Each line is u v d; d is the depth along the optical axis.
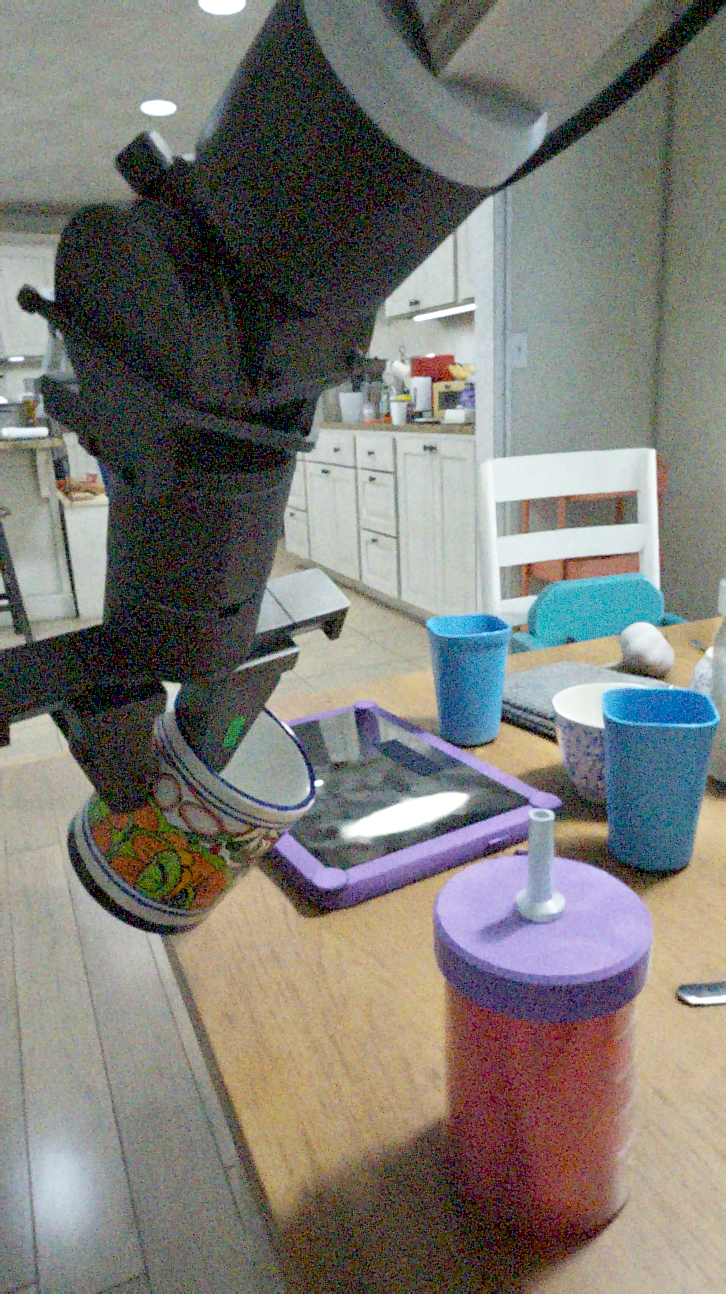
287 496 0.275
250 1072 0.374
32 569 4.323
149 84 3.848
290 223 0.182
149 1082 1.366
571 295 2.966
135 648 0.297
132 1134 1.270
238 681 0.339
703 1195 0.308
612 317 3.056
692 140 2.882
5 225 6.169
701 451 3.056
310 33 0.158
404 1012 0.406
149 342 0.211
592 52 0.164
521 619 1.571
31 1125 1.294
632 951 0.272
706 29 2.763
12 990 1.598
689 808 0.492
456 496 3.394
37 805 2.343
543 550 1.574
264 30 0.171
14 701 0.282
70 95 3.937
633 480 1.603
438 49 0.150
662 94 2.919
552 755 0.681
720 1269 0.282
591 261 2.966
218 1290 1.041
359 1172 0.323
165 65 3.641
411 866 0.507
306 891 0.498
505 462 1.520
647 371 3.175
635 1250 0.289
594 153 2.870
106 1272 1.069
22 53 3.451
